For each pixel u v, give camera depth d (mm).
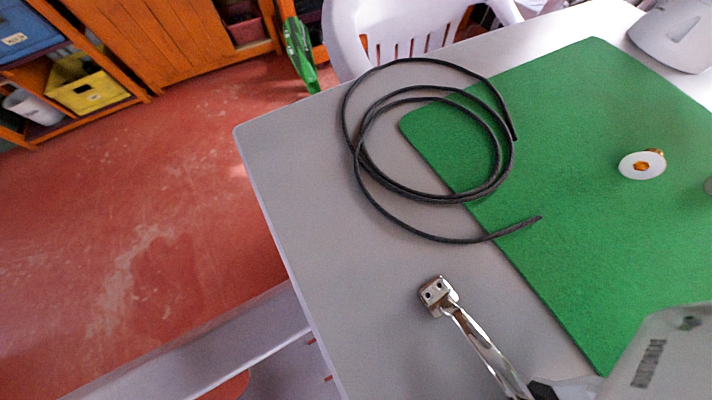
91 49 906
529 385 114
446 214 169
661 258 149
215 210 934
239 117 1177
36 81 935
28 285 786
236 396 654
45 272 811
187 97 1257
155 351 192
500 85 233
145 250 856
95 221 911
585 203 170
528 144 197
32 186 993
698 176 183
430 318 138
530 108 218
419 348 130
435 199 169
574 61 259
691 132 209
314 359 378
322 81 1307
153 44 1032
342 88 233
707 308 81
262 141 201
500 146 195
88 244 865
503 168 185
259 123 211
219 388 663
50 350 691
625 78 247
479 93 227
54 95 961
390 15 394
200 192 973
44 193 975
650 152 161
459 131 203
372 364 127
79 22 934
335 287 146
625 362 85
